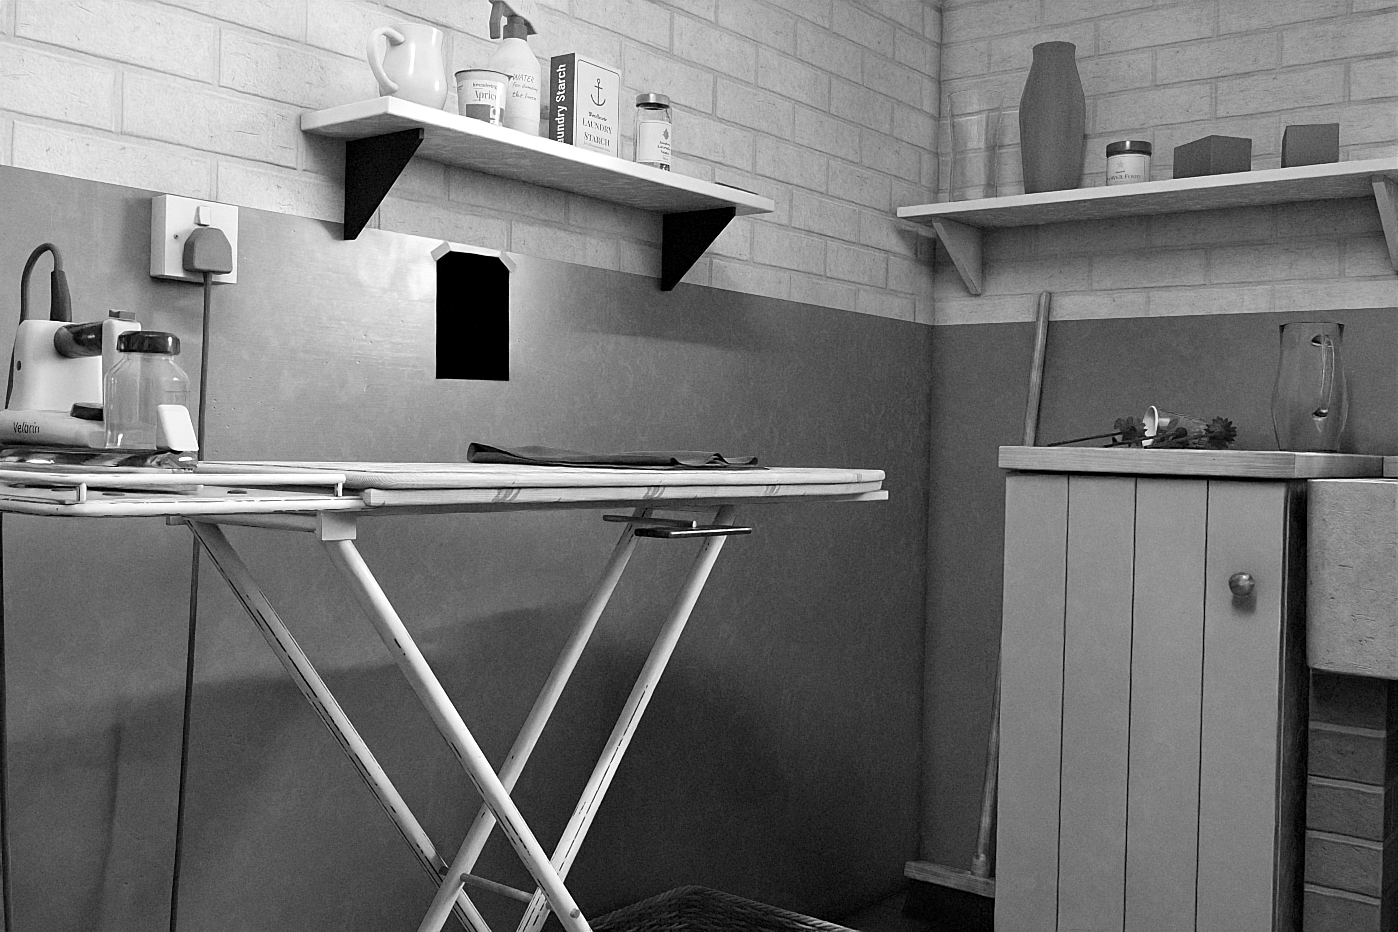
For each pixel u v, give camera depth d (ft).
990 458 8.972
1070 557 6.605
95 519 4.684
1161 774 6.318
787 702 7.988
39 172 4.506
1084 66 8.596
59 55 4.549
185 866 4.981
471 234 5.988
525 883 6.343
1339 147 7.656
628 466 4.885
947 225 8.638
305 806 5.382
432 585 5.862
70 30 4.576
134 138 4.761
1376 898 6.001
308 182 5.324
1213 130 8.092
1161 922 6.311
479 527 6.066
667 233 6.976
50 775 4.583
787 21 7.824
